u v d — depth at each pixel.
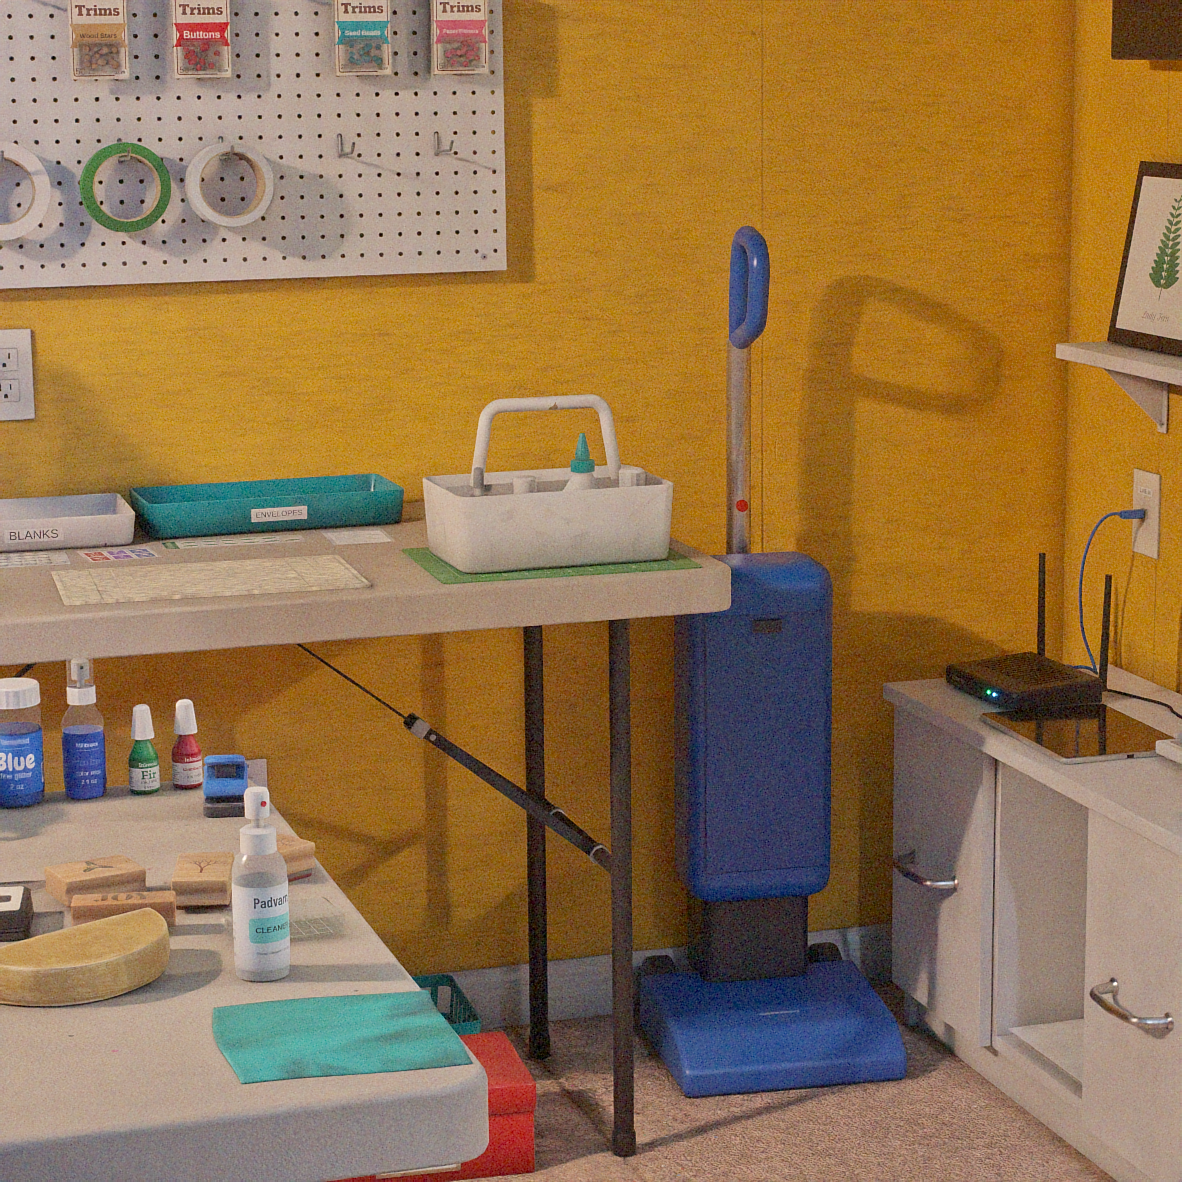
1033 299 4.005
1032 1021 3.671
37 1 3.498
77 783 2.301
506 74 3.718
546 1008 3.811
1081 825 3.642
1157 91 3.745
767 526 3.944
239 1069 1.698
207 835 2.200
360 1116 1.655
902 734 3.830
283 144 3.620
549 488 3.330
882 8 3.859
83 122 3.540
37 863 2.131
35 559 3.363
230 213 3.616
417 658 3.825
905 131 3.901
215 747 3.762
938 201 3.935
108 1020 1.788
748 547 3.846
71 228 3.559
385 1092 1.661
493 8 3.671
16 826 2.232
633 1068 3.472
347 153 3.595
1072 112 3.972
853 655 4.019
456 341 3.762
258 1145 1.639
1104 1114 3.341
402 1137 1.665
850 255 3.909
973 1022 3.675
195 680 3.737
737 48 3.807
